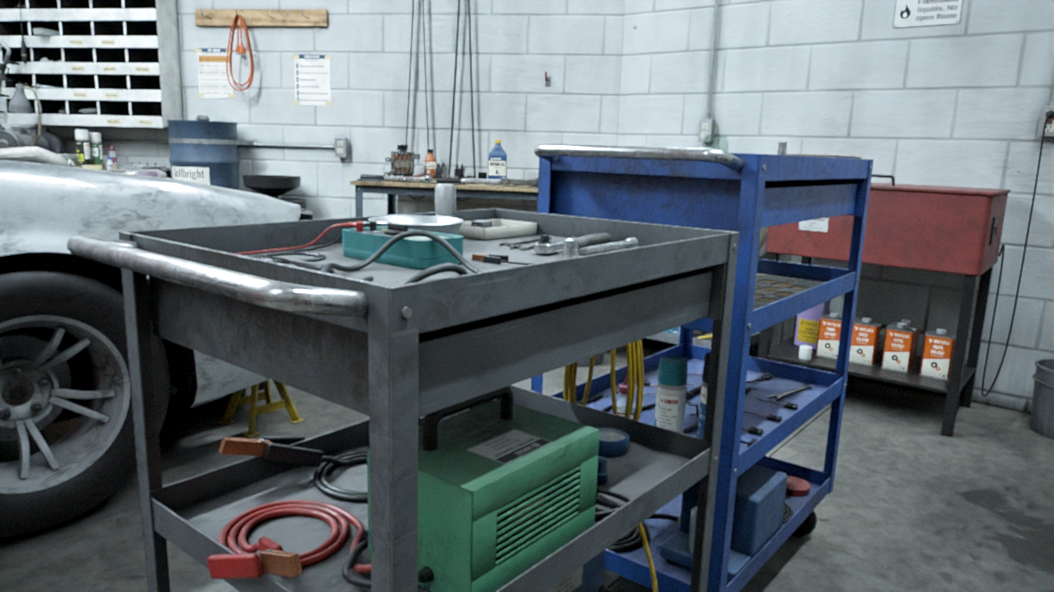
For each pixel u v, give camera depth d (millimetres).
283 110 4232
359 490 1082
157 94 4120
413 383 627
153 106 4348
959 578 1756
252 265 721
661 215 1367
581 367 3401
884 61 3109
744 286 1252
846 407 2963
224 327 826
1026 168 2848
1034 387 2765
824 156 1572
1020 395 2964
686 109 3698
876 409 2950
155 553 962
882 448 2548
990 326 2997
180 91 4296
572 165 1442
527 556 858
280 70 4191
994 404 3026
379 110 4145
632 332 954
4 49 4254
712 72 3557
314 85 4174
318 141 4235
